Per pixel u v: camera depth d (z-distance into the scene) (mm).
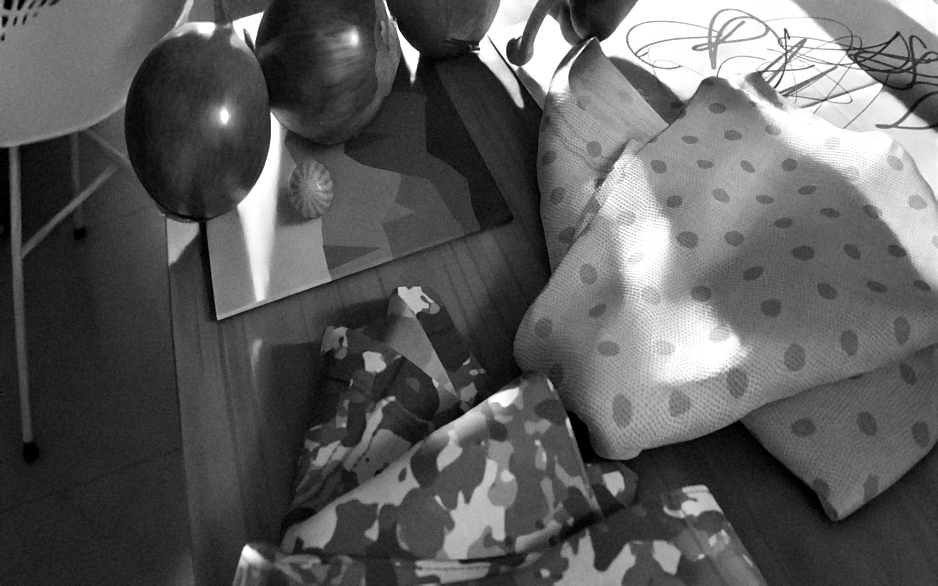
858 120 469
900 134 458
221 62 400
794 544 298
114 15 1293
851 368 313
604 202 400
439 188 445
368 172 459
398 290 376
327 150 476
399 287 377
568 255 380
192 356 382
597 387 316
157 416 1378
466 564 282
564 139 433
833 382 316
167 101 389
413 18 501
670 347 333
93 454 1330
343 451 321
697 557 272
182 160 394
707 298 351
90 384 1435
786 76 503
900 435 306
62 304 1581
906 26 543
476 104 503
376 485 284
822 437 306
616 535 278
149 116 391
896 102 480
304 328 389
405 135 480
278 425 352
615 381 316
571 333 343
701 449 330
